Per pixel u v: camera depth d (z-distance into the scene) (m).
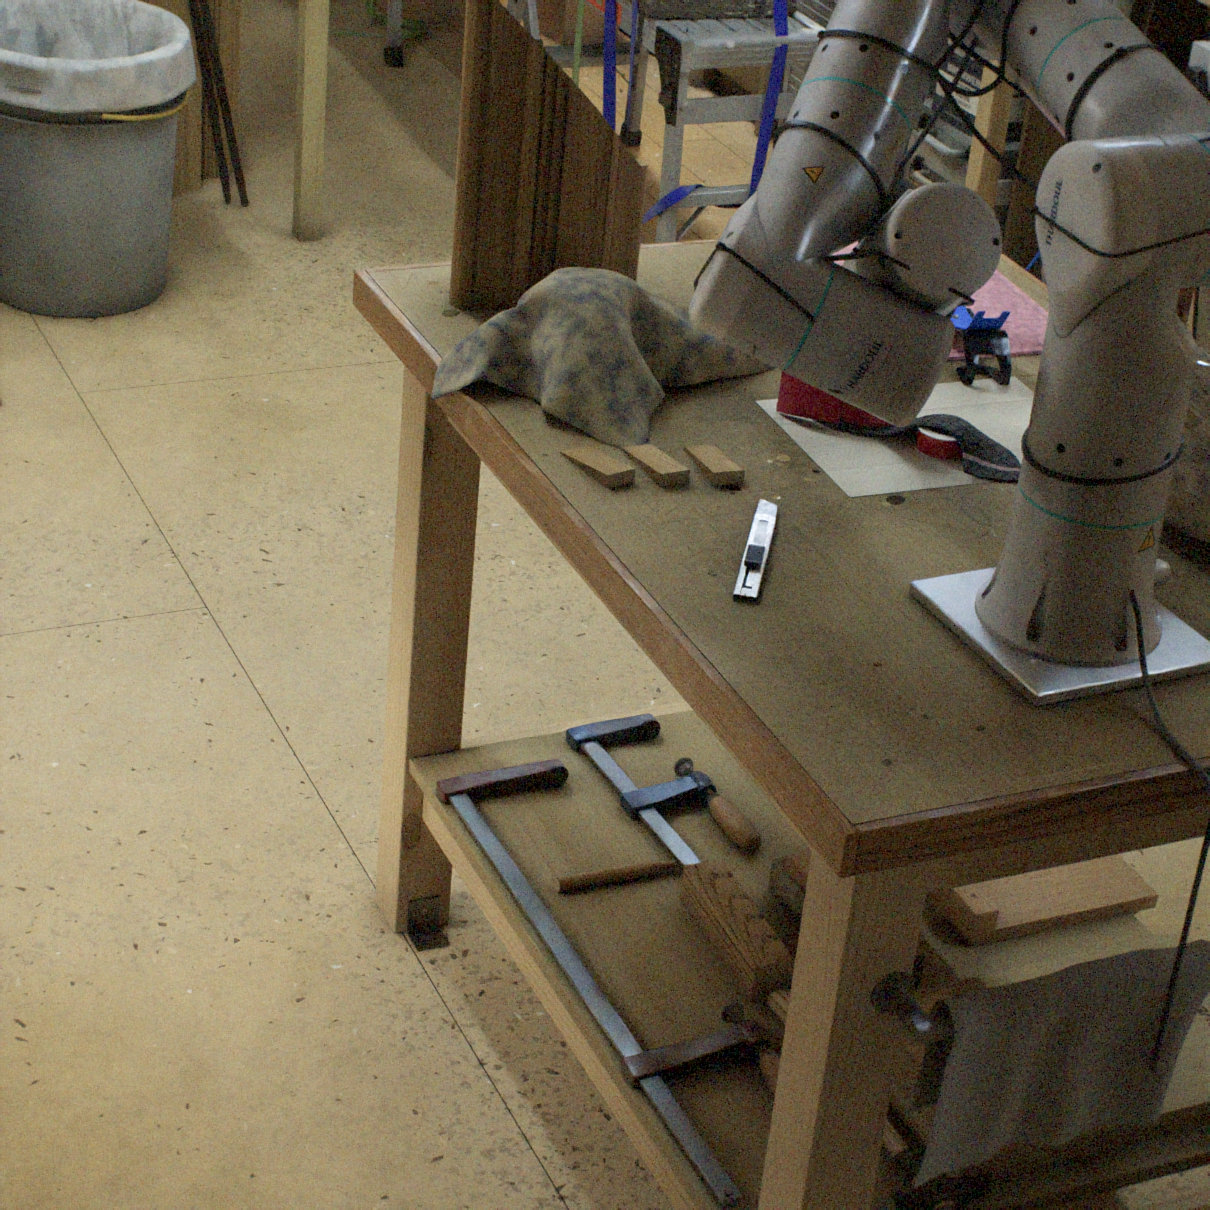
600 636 3.781
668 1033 2.613
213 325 4.604
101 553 3.863
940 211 2.166
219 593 3.792
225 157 5.040
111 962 3.032
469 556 2.907
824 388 2.203
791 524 2.381
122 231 4.525
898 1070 2.547
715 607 2.235
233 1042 2.928
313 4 4.754
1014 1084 2.132
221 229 4.991
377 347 4.584
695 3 4.708
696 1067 2.559
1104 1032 2.155
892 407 2.189
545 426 2.513
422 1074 2.909
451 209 5.186
